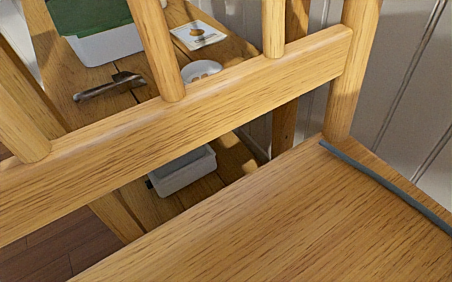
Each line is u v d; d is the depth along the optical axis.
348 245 0.206
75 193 0.139
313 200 0.232
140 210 0.749
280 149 0.613
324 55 0.192
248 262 0.199
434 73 0.337
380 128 0.450
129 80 0.469
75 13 0.531
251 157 0.864
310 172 0.252
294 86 0.194
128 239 0.482
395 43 0.361
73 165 0.128
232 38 0.603
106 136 0.131
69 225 0.853
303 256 0.201
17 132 0.109
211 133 0.172
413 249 0.202
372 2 0.182
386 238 0.208
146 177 0.823
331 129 0.267
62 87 0.499
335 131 0.265
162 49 0.124
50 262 0.777
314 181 0.245
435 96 0.348
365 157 0.262
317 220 0.220
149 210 0.748
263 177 0.250
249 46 0.577
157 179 0.732
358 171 0.251
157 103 0.144
